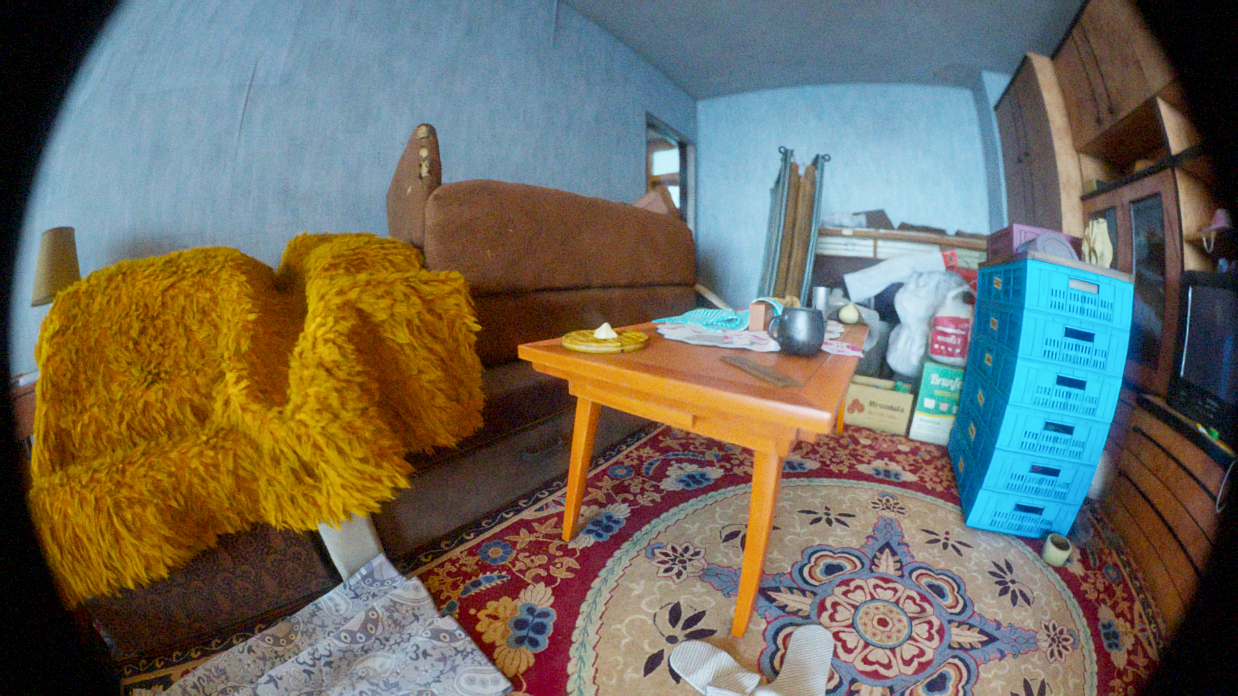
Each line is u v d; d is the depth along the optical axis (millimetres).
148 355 271
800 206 1874
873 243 2268
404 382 607
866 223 2478
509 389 884
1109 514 377
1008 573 460
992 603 407
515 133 1675
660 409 532
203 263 393
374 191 1169
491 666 441
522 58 1572
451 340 699
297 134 832
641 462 1241
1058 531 451
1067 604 260
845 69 2133
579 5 1718
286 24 581
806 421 381
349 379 489
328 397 454
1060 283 457
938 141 2014
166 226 483
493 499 875
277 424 411
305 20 639
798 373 528
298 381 454
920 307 1407
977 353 948
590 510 964
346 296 520
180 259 357
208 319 397
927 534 708
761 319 869
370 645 401
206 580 266
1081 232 808
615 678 460
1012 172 1373
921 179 2209
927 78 1810
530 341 1100
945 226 2175
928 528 730
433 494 727
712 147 3275
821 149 2673
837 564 688
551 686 435
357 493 473
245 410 390
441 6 1096
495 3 1313
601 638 548
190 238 583
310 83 793
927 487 919
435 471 730
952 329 1114
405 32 1023
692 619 591
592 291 1279
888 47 1632
